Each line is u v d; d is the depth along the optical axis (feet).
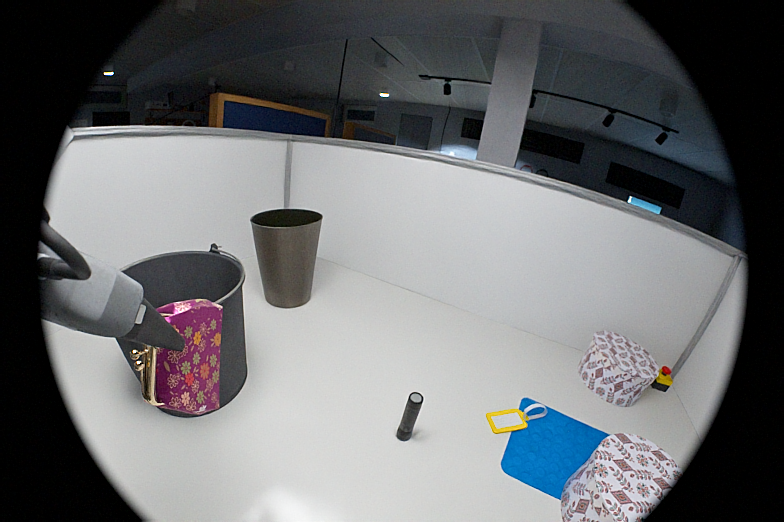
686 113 4.140
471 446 1.674
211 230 3.117
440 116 12.878
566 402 2.124
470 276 3.298
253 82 11.534
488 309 3.324
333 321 2.800
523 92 3.200
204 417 1.485
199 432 1.377
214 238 3.195
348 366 2.245
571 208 2.558
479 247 3.139
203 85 11.782
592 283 2.671
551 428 1.839
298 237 2.502
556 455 1.603
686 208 8.774
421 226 3.375
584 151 10.419
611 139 9.442
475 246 3.157
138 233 2.245
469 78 7.678
